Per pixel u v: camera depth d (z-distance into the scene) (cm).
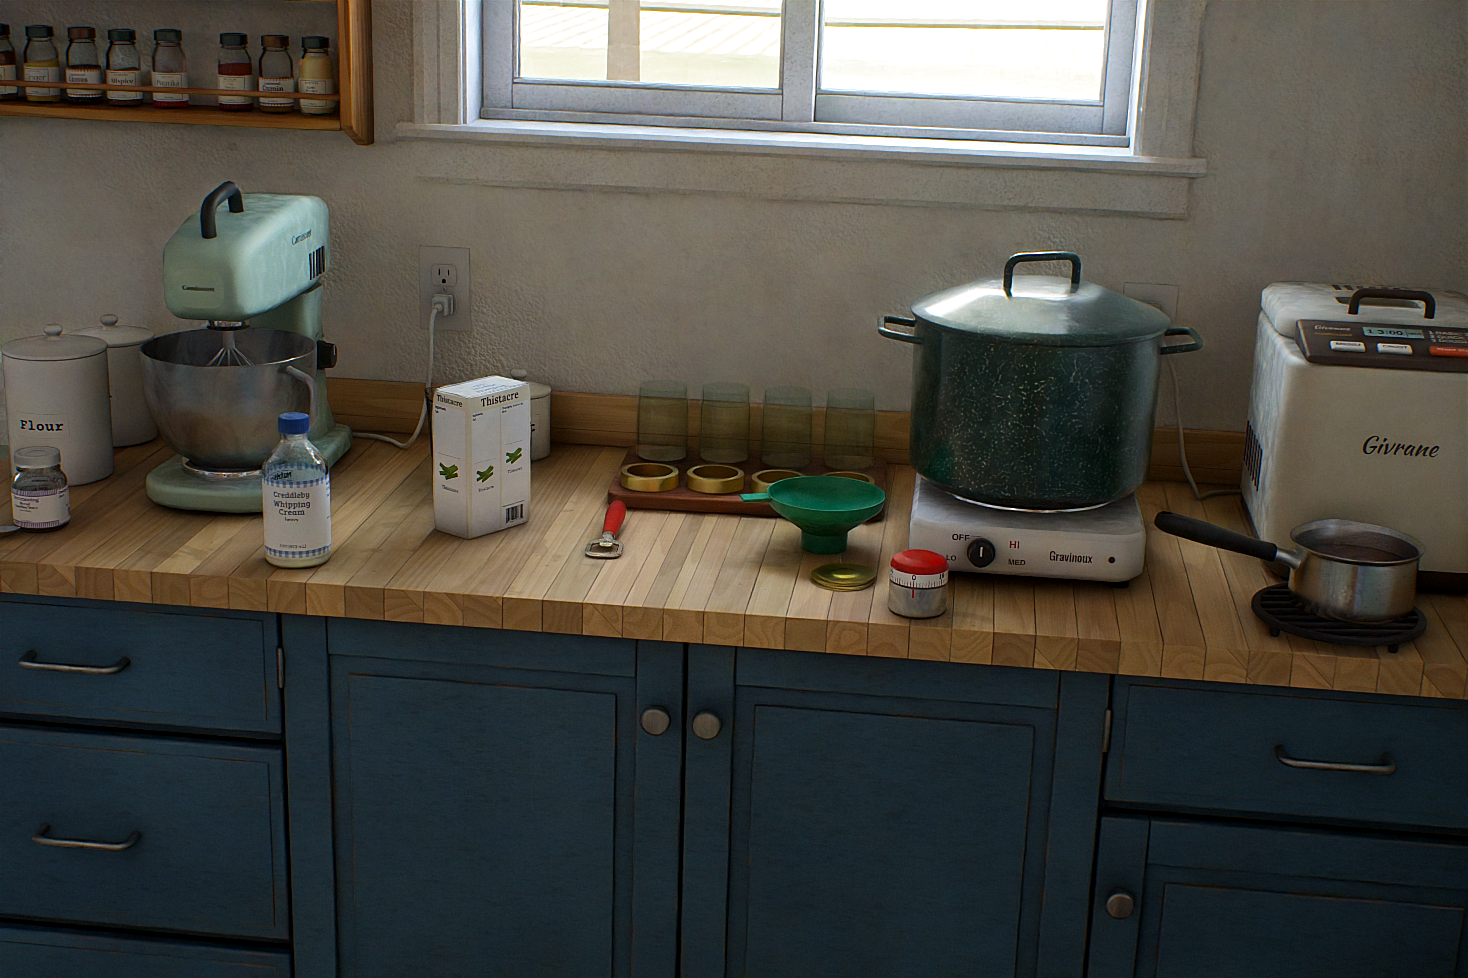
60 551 229.9
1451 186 255.9
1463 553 227.0
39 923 272.6
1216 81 255.8
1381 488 225.9
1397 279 260.0
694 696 223.6
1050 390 223.8
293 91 266.3
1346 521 225.1
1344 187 257.6
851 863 227.4
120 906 240.4
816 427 272.9
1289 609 218.2
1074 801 221.6
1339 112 255.0
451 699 227.8
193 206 277.3
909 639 215.7
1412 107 253.8
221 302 236.3
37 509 234.6
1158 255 262.9
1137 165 257.6
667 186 267.2
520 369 268.8
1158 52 254.7
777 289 270.5
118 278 281.7
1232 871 222.4
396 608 222.1
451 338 278.1
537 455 269.3
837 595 223.5
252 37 269.6
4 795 238.1
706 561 233.1
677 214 269.3
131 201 278.2
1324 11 251.8
